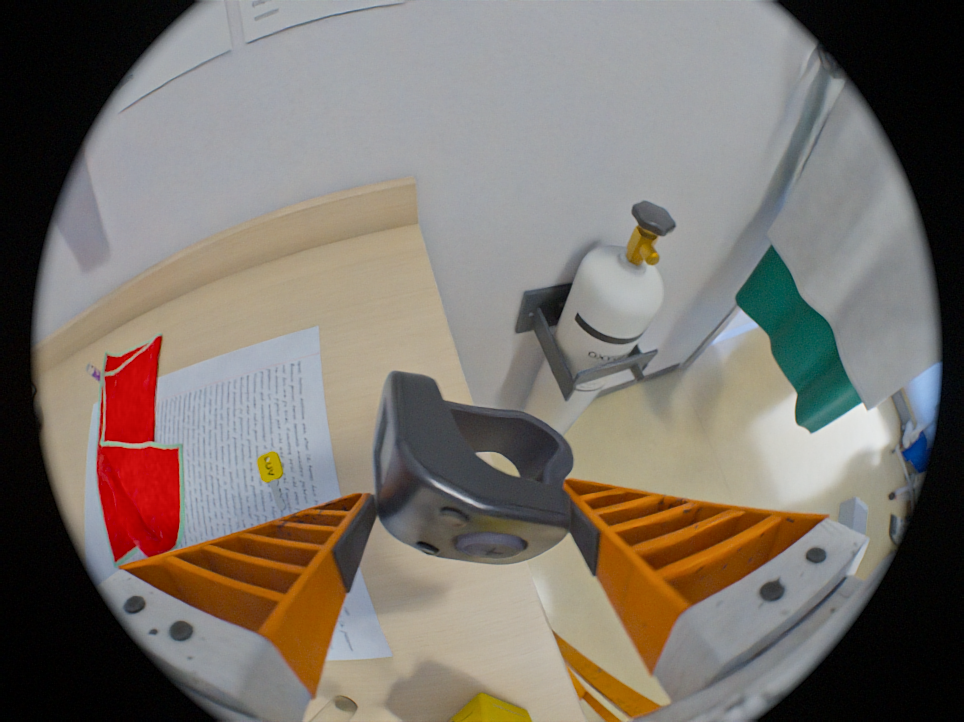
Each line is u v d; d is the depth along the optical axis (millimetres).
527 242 502
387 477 73
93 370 204
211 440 236
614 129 355
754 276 729
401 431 67
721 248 665
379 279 343
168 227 251
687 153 405
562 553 985
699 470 1145
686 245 619
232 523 202
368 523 81
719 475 1131
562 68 270
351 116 263
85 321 228
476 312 614
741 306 805
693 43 229
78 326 222
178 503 194
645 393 1313
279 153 263
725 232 612
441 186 377
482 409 95
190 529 187
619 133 362
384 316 319
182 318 302
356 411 269
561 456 87
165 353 275
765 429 1244
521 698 152
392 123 287
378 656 166
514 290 593
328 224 345
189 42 102
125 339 276
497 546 71
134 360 259
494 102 297
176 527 178
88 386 227
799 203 414
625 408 1274
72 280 184
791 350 654
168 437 227
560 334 593
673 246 610
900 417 1286
